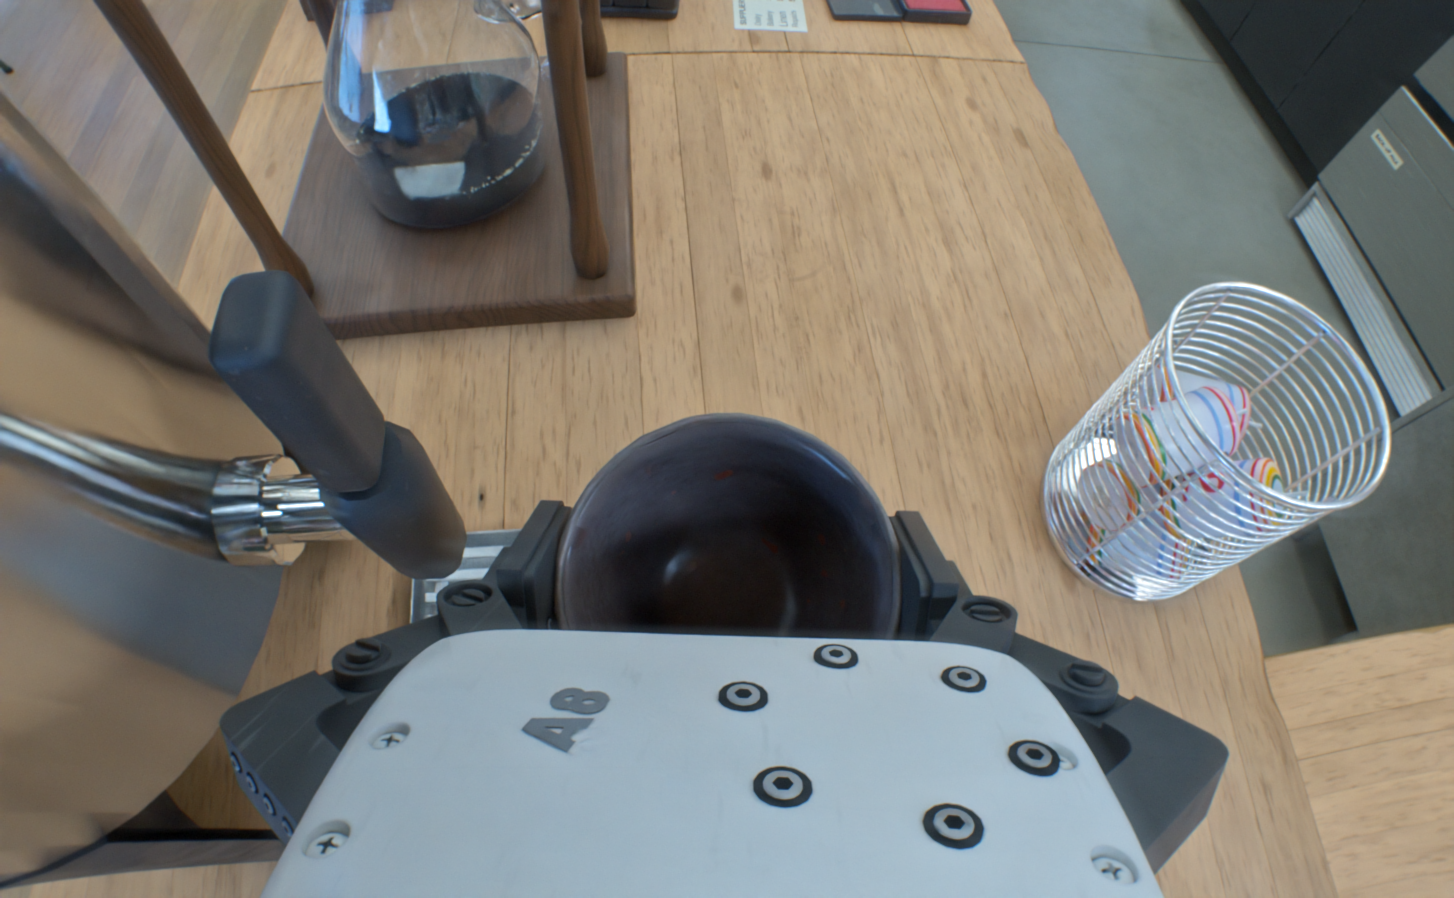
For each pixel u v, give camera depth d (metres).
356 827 0.073
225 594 0.194
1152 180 1.959
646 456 0.176
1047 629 0.441
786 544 0.220
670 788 0.079
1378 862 0.430
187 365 0.183
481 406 0.486
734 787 0.079
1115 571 0.423
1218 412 0.362
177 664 0.178
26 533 0.125
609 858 0.069
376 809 0.076
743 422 0.172
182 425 0.175
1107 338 0.540
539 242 0.509
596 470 0.471
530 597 0.148
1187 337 0.396
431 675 0.102
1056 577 0.456
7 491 0.120
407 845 0.070
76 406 0.135
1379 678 0.486
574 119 0.381
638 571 0.212
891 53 0.674
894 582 0.163
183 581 0.175
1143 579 0.413
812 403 0.500
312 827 0.074
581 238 0.462
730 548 0.223
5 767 0.140
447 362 0.499
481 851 0.069
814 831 0.073
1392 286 1.604
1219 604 0.453
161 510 0.164
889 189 0.590
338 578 0.431
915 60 0.671
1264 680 0.432
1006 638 0.129
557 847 0.070
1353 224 1.695
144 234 1.693
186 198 1.750
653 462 0.180
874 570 0.175
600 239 0.469
